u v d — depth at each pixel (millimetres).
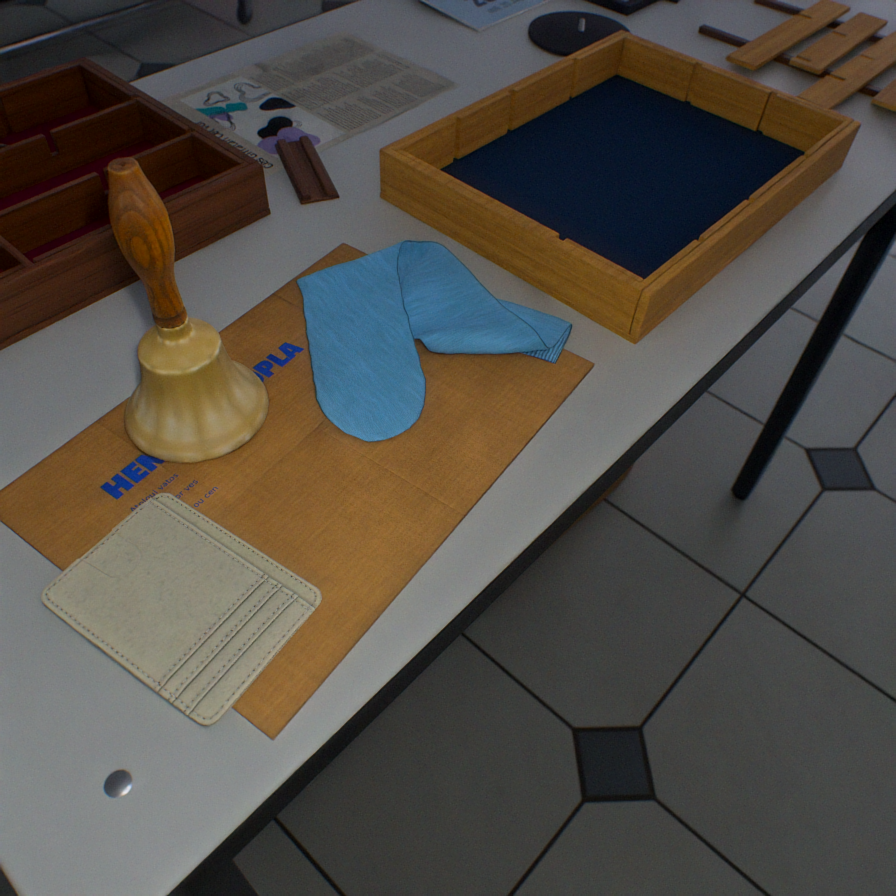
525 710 1226
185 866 310
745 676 1277
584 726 1214
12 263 505
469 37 820
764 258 588
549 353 501
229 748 340
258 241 577
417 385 478
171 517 405
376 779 1150
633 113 714
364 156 659
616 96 734
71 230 565
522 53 800
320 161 638
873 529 1478
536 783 1155
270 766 336
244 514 415
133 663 354
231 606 373
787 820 1135
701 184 640
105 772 331
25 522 406
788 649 1311
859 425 1652
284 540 405
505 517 425
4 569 392
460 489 431
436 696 1235
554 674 1267
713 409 1665
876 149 702
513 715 1220
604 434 467
